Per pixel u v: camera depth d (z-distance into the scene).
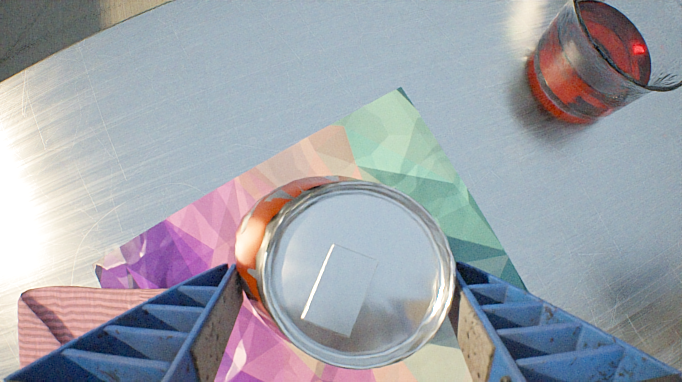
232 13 0.236
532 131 0.223
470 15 0.238
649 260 0.208
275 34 0.233
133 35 0.234
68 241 0.208
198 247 0.208
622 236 0.211
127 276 0.204
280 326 0.106
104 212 0.211
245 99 0.225
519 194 0.216
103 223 0.210
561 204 0.215
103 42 0.233
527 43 0.234
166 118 0.223
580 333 0.088
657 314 0.202
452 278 0.109
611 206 0.215
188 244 0.208
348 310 0.109
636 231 0.212
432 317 0.110
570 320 0.091
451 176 0.217
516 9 0.239
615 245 0.210
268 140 0.220
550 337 0.088
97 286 0.203
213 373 0.095
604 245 0.210
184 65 0.229
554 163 0.219
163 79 0.227
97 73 0.228
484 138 0.222
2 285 0.201
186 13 0.236
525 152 0.220
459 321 0.109
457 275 0.118
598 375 0.078
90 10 1.184
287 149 0.219
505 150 0.220
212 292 0.110
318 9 0.237
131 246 0.208
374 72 0.229
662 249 0.210
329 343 0.108
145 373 0.076
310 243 0.113
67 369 0.076
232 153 0.219
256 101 0.225
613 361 0.077
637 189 0.217
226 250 0.208
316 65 0.229
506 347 0.088
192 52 0.231
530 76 0.230
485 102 0.226
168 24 0.235
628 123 0.225
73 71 0.229
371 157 0.218
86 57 0.231
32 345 0.183
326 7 0.237
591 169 0.219
